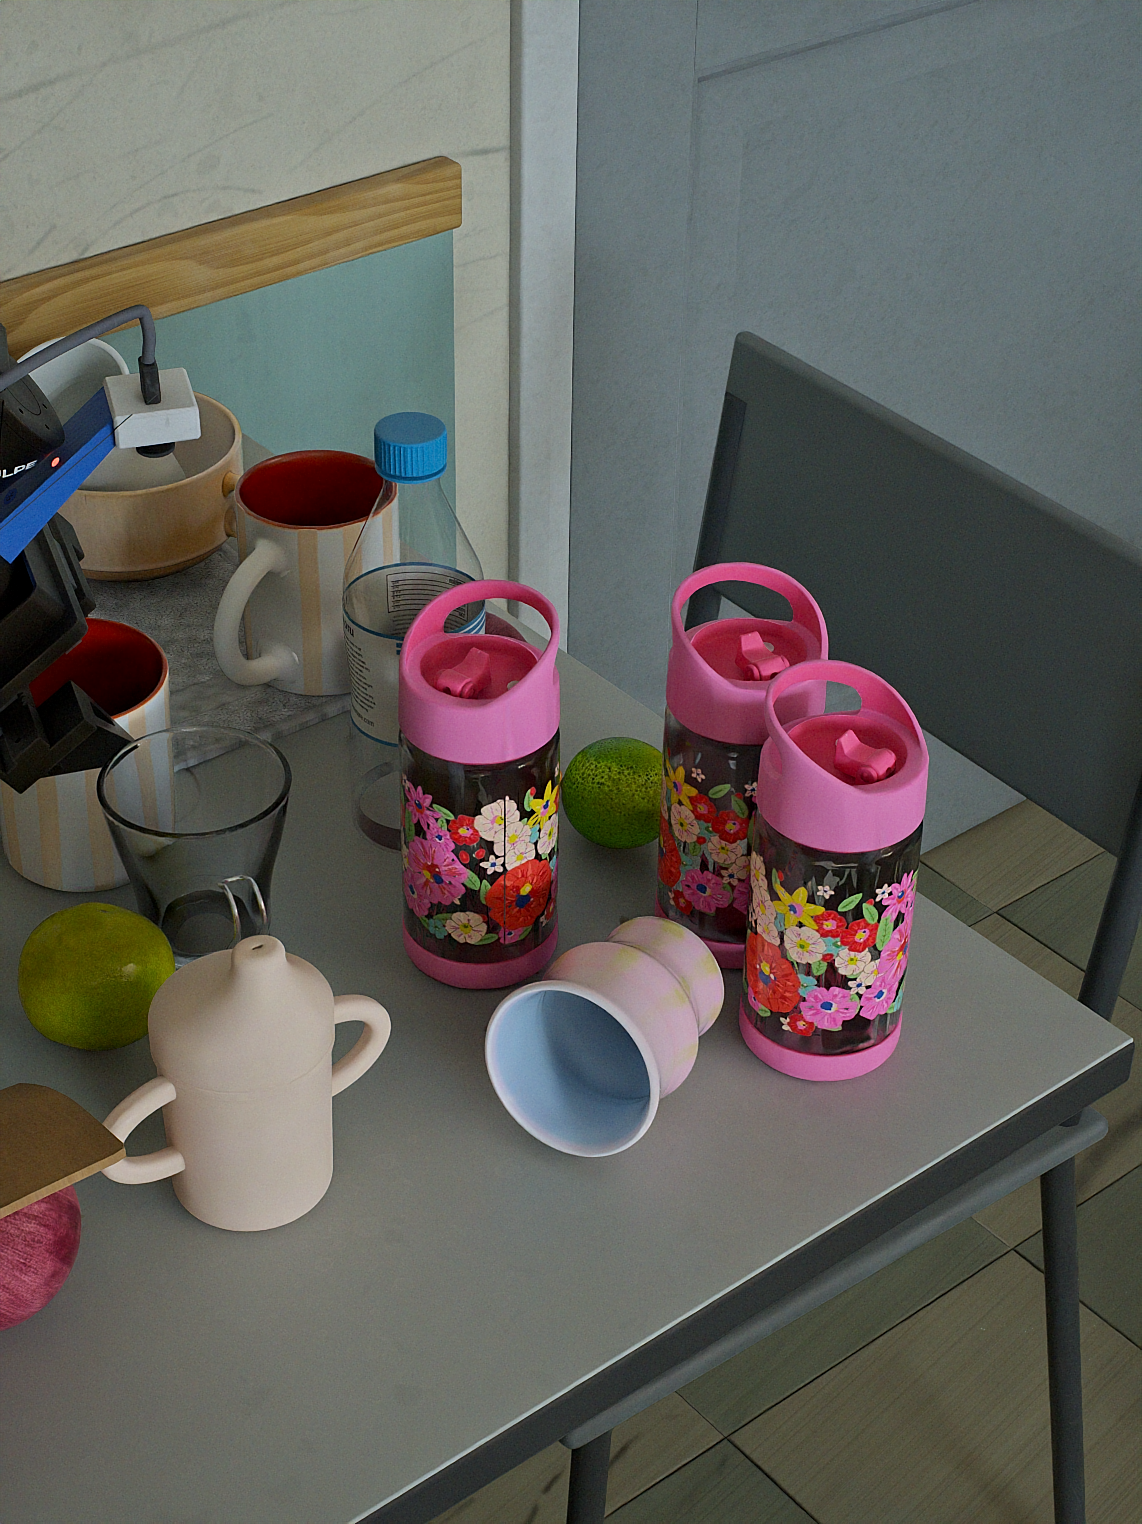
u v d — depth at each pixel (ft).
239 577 4.214
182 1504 3.048
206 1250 3.380
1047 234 7.083
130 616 4.613
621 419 6.316
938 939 3.932
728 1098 3.635
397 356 5.708
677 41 5.859
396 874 4.039
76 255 5.090
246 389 5.479
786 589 3.702
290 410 5.583
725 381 6.520
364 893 3.998
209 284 5.242
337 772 4.259
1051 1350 5.391
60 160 4.969
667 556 6.665
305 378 5.569
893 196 6.601
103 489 4.562
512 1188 3.482
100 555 4.587
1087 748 4.717
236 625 4.219
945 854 8.165
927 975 3.862
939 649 4.963
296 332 5.495
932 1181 3.549
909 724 3.493
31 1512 3.035
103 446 3.609
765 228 6.350
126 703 4.051
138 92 5.010
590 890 4.015
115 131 5.017
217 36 5.066
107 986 3.559
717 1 5.883
